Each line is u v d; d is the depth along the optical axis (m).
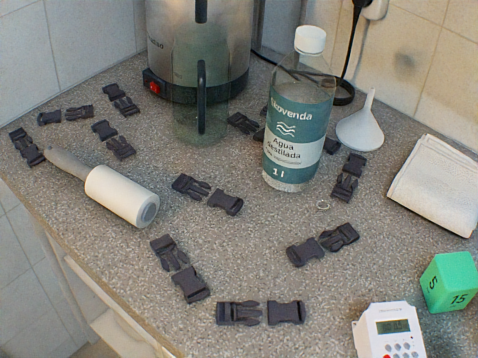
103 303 1.263
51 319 1.164
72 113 0.790
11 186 0.682
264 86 0.884
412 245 0.612
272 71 0.926
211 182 0.689
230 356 0.487
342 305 0.540
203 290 0.550
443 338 0.500
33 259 1.001
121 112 0.799
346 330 0.514
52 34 0.765
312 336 0.508
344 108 0.845
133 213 0.587
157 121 0.790
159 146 0.743
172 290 0.549
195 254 0.591
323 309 0.536
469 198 0.639
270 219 0.641
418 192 0.633
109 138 0.752
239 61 0.790
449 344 0.493
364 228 0.634
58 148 0.676
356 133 0.755
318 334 0.510
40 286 1.065
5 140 0.738
